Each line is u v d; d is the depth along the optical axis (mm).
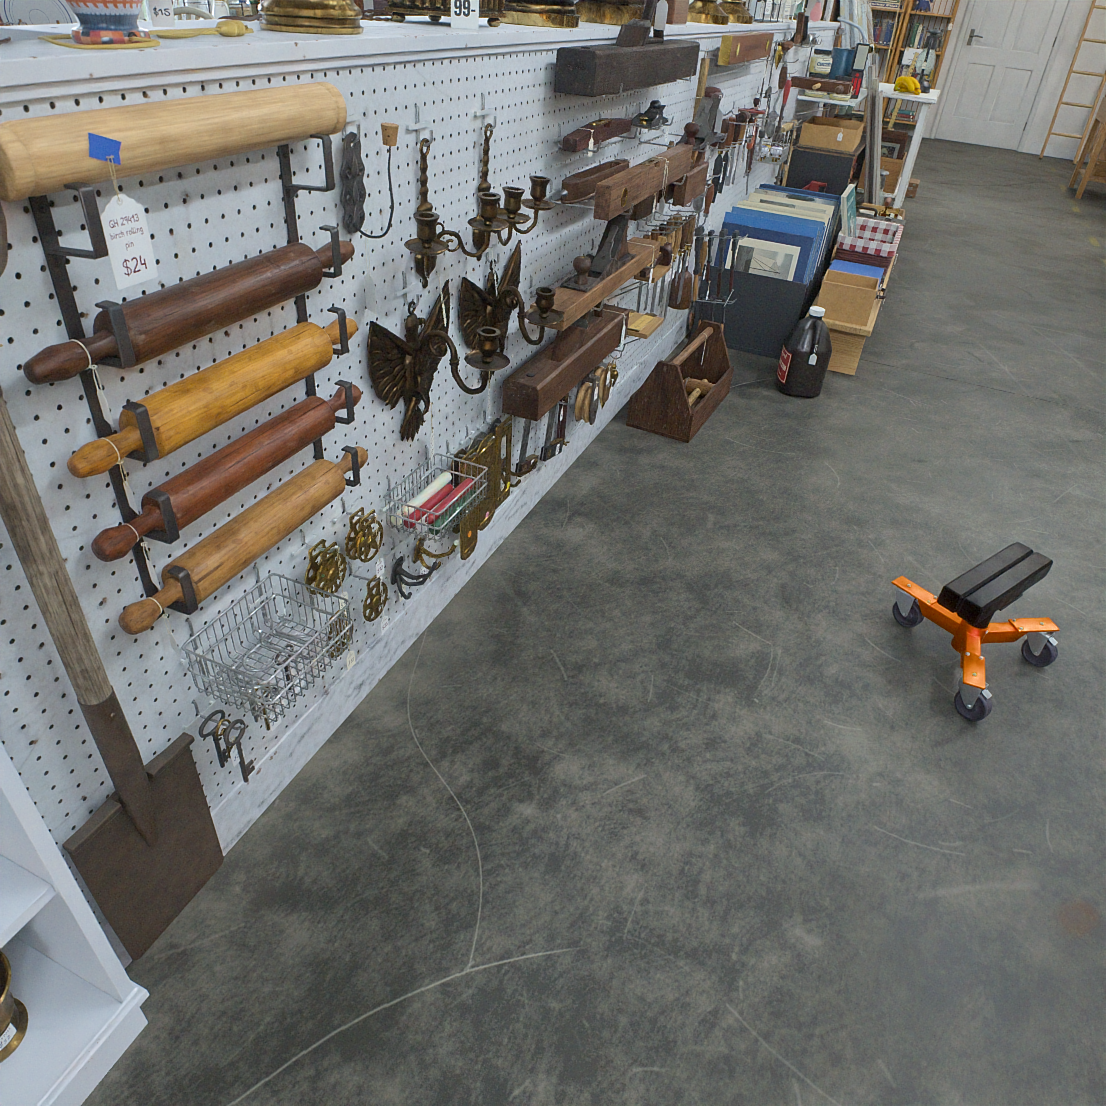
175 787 1034
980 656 1586
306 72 923
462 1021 1063
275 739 1282
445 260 1338
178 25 990
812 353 2680
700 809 1367
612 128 1694
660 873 1263
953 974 1156
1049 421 2780
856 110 8904
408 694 1537
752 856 1299
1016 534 2156
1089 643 1798
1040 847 1345
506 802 1353
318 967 1107
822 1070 1040
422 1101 982
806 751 1487
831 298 2838
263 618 1129
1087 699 1648
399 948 1137
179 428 825
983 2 8033
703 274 3004
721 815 1360
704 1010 1095
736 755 1469
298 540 1184
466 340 1469
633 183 1602
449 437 1544
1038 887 1282
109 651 905
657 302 2666
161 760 986
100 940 894
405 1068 1011
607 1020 1076
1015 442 2621
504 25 1439
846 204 3184
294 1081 989
